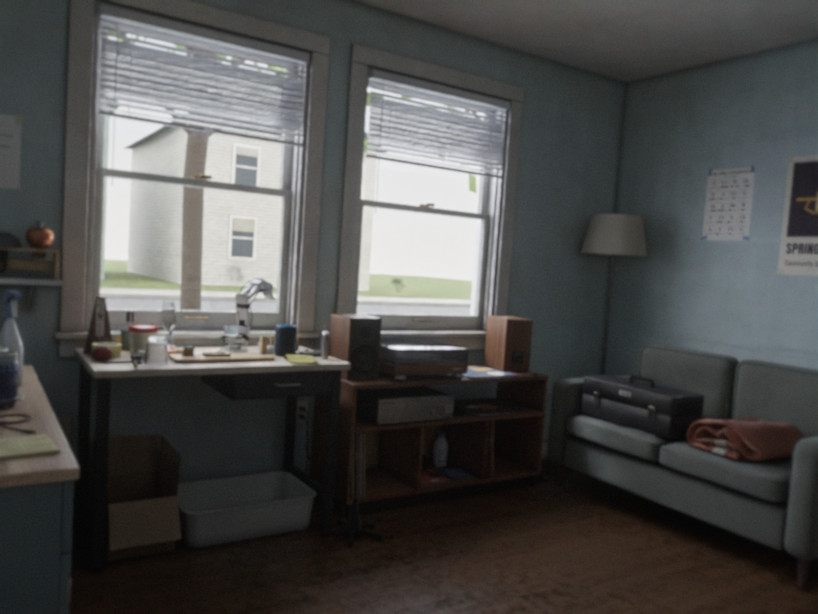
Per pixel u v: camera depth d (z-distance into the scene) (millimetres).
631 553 2914
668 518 3371
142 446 2871
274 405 3319
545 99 4082
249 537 2796
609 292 4218
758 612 2463
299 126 3231
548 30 3572
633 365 4354
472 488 3509
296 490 3113
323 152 3317
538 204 4129
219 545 2724
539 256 4173
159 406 3022
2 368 1619
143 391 2979
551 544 2953
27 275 2698
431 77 3609
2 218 2635
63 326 2768
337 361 2888
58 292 2763
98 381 2376
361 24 3383
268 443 3320
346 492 3069
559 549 2906
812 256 3441
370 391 3316
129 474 2846
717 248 3880
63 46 2693
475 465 3545
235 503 3107
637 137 4362
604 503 3530
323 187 3353
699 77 3997
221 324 3203
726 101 3851
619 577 2674
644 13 3257
